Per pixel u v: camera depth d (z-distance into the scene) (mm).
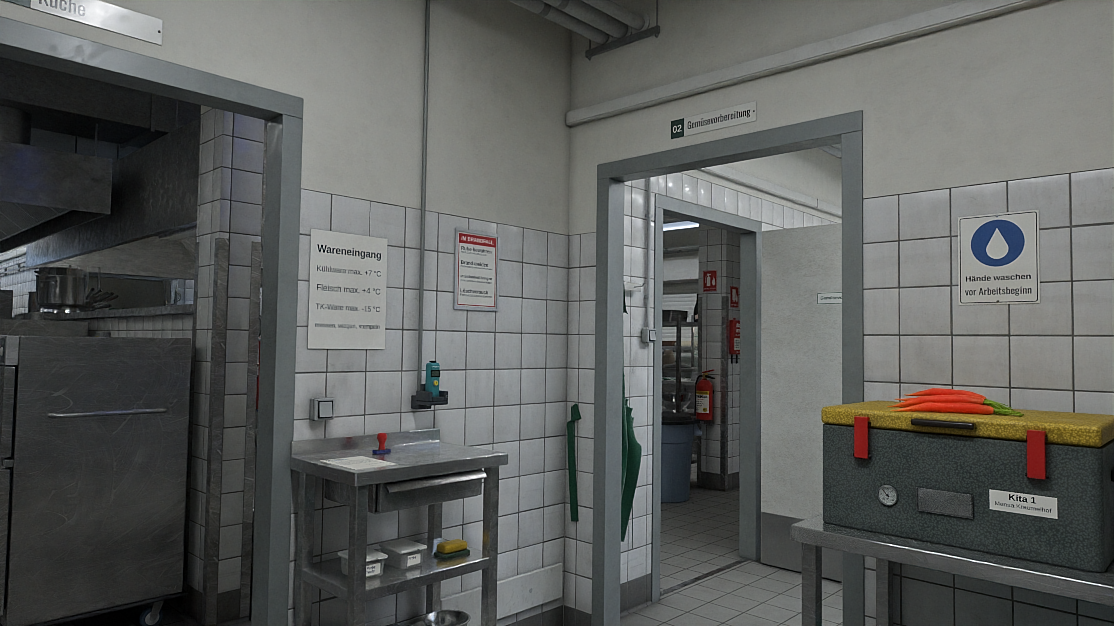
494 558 2499
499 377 3040
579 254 3317
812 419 4293
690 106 2935
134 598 3254
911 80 2354
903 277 2347
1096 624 1967
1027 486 1636
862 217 2439
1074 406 2023
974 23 2234
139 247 7581
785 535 4376
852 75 2487
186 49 2165
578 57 3371
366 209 2597
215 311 3394
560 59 3349
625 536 3628
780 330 4454
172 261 7811
